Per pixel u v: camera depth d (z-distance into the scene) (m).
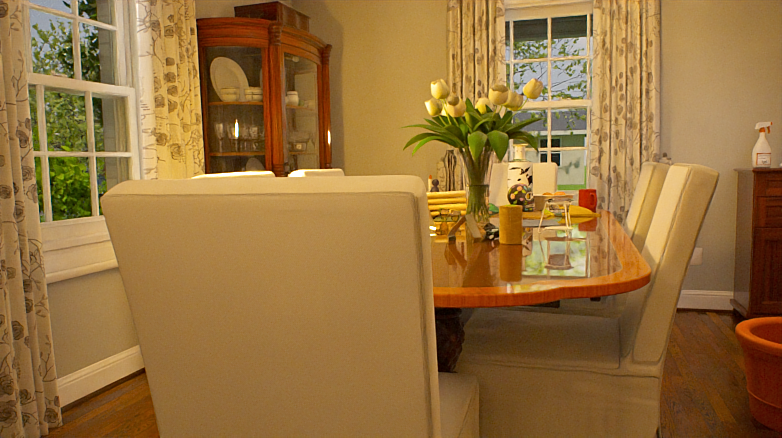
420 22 4.132
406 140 4.246
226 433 0.919
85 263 2.505
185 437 0.944
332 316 0.808
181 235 0.811
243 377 0.874
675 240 1.384
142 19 2.694
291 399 0.870
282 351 0.843
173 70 2.872
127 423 2.281
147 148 2.739
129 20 2.867
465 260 1.424
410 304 0.786
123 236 0.835
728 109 3.616
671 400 2.391
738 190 3.565
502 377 1.548
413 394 0.834
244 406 0.893
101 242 2.611
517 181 2.854
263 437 0.904
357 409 0.856
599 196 3.786
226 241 0.799
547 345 1.612
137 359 2.831
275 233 0.780
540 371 1.516
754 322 2.312
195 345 0.876
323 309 0.806
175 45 2.896
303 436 0.887
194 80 3.060
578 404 1.495
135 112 2.883
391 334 0.805
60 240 2.386
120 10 2.843
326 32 4.346
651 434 1.442
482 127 2.036
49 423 2.214
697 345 3.082
